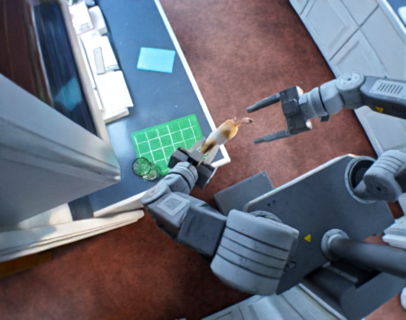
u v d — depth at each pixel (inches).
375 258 18.45
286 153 77.03
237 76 81.79
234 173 75.22
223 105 79.56
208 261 13.47
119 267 68.63
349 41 66.58
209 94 80.17
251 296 68.22
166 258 69.64
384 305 68.26
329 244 25.85
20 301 65.04
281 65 83.21
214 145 28.29
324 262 26.18
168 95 43.60
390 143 66.60
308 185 27.86
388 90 17.52
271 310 55.02
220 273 11.11
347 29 65.77
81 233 33.86
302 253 26.32
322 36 76.45
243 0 88.28
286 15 87.60
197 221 13.22
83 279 67.48
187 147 41.70
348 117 80.25
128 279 68.05
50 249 68.75
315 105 22.04
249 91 80.85
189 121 42.64
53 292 66.26
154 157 41.17
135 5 47.31
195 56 82.79
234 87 80.96
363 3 56.42
